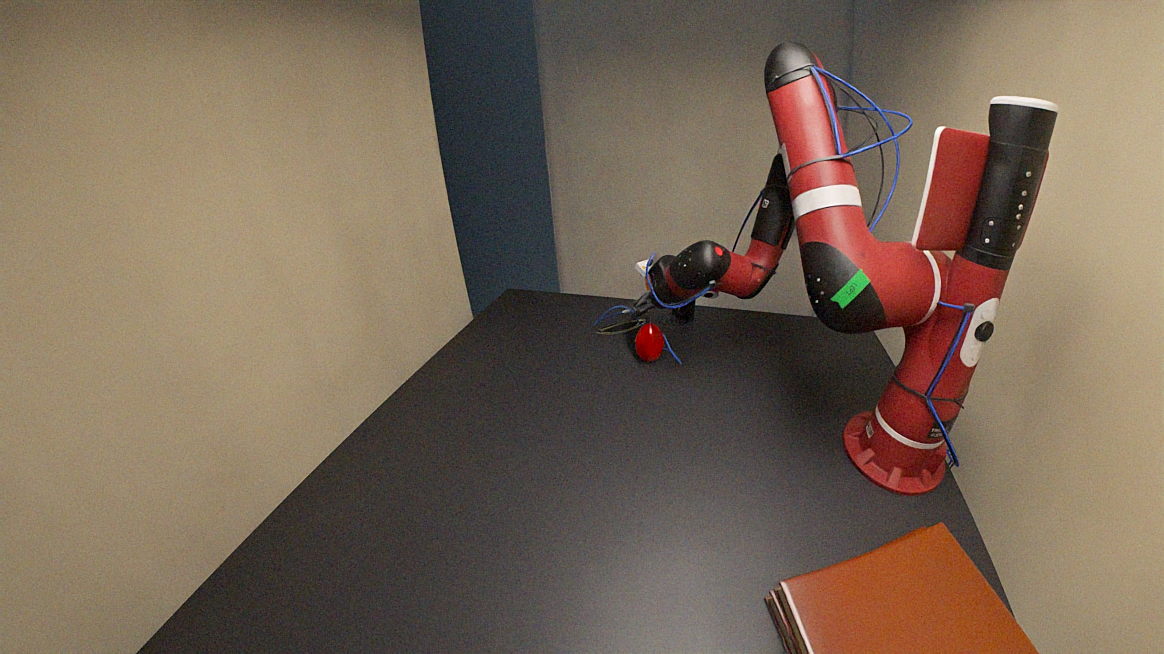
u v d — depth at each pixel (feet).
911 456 1.525
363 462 2.087
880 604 0.973
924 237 1.204
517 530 1.687
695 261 2.183
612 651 1.150
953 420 1.384
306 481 1.920
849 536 1.411
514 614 1.305
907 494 1.507
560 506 1.807
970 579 0.923
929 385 1.381
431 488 1.925
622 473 1.973
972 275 1.160
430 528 1.691
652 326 2.754
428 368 3.000
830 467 1.794
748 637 1.122
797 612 1.038
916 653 0.780
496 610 1.320
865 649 0.853
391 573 1.451
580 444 2.192
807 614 1.021
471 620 1.276
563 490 1.898
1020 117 0.822
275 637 1.085
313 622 1.183
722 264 2.159
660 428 2.253
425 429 2.358
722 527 1.600
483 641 1.196
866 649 0.852
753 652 1.066
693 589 1.347
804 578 1.148
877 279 1.341
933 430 1.414
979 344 1.212
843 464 1.792
